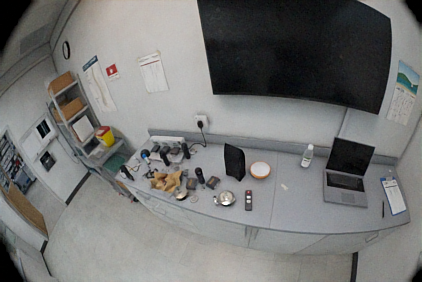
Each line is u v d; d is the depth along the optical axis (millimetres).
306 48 454
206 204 736
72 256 963
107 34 704
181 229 1476
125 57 830
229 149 732
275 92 648
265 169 796
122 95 1111
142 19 603
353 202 532
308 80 545
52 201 1763
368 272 405
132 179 905
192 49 695
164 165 1004
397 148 505
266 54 542
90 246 1193
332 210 560
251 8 415
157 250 1276
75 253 1024
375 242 517
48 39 697
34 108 968
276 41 486
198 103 934
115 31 681
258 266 1059
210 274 1056
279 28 441
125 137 1577
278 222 597
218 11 461
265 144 950
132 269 1060
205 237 1381
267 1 371
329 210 566
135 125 1336
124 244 1305
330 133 734
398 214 320
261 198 715
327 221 527
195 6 512
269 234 710
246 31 498
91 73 1035
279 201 682
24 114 760
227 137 1022
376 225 378
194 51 700
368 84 399
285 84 603
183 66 783
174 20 589
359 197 536
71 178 1897
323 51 427
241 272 1040
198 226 1044
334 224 501
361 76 400
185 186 844
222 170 902
